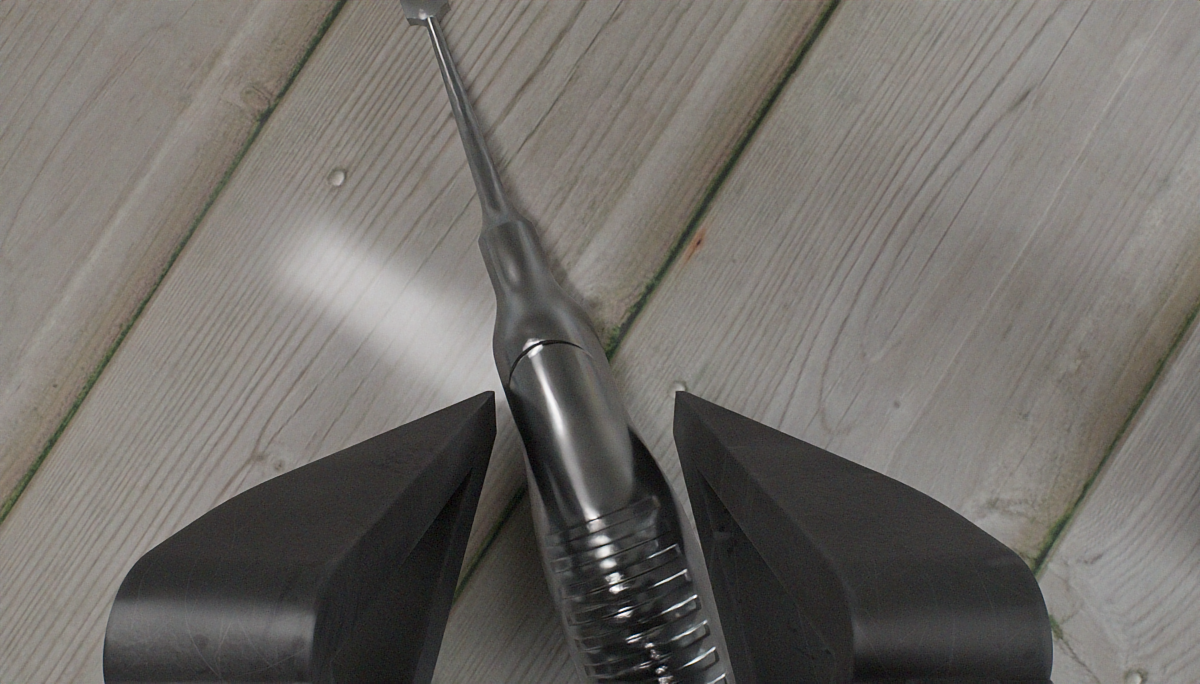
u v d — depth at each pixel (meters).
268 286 0.159
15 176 0.164
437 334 0.156
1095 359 0.147
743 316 0.152
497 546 0.152
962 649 0.069
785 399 0.150
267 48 0.163
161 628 0.067
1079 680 0.143
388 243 0.158
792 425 0.150
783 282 0.152
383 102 0.160
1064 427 0.147
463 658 0.151
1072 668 0.143
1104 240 0.149
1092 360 0.147
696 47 0.157
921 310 0.150
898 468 0.148
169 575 0.069
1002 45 0.153
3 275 0.163
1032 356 0.148
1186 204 0.148
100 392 0.159
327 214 0.159
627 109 0.157
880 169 0.153
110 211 0.162
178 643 0.067
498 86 0.159
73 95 0.165
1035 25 0.153
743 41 0.156
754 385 0.151
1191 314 0.147
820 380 0.150
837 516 0.084
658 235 0.154
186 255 0.160
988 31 0.153
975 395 0.148
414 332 0.156
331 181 0.160
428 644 0.106
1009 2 0.154
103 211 0.162
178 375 0.159
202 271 0.160
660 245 0.154
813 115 0.154
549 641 0.150
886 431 0.149
